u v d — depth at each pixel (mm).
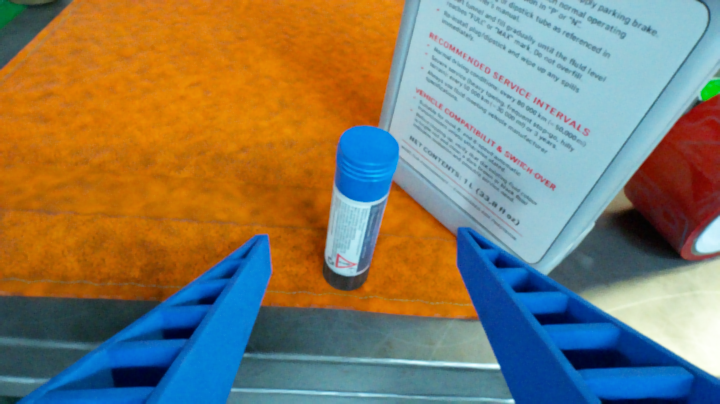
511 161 215
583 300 90
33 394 67
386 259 255
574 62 173
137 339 86
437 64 226
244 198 271
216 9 436
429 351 224
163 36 387
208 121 317
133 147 288
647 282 277
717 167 239
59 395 67
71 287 215
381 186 181
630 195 298
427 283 248
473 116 222
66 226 239
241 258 126
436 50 223
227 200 268
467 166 239
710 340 254
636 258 290
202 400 80
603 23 159
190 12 424
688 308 267
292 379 229
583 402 62
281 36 418
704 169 244
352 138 179
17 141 276
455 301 242
